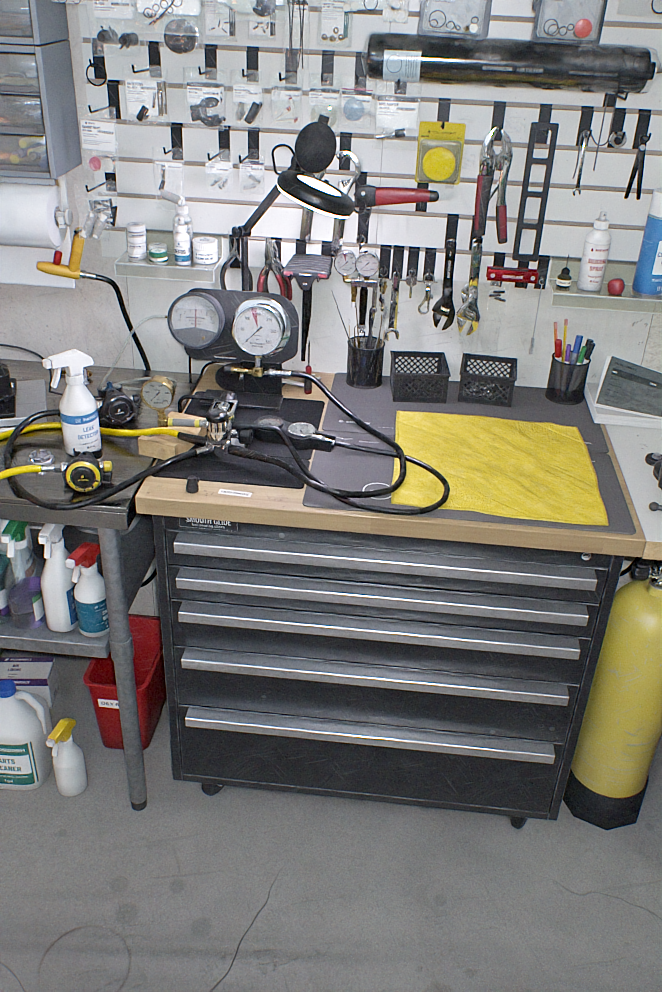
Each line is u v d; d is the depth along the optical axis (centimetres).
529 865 206.9
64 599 185.8
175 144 190.9
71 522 167.6
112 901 195.0
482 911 196.4
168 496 165.0
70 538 220.3
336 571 172.5
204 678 190.6
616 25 172.7
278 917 193.3
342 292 206.3
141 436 176.2
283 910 194.8
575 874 205.3
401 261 199.1
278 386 200.5
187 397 194.1
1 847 205.5
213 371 214.4
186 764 205.1
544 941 190.9
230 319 195.4
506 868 205.9
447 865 206.0
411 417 195.8
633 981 184.2
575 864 207.6
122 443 186.0
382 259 199.3
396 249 197.8
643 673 191.9
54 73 176.2
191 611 177.8
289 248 200.3
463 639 173.8
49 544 179.7
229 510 164.1
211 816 215.1
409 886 201.0
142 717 224.5
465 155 186.5
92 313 215.2
